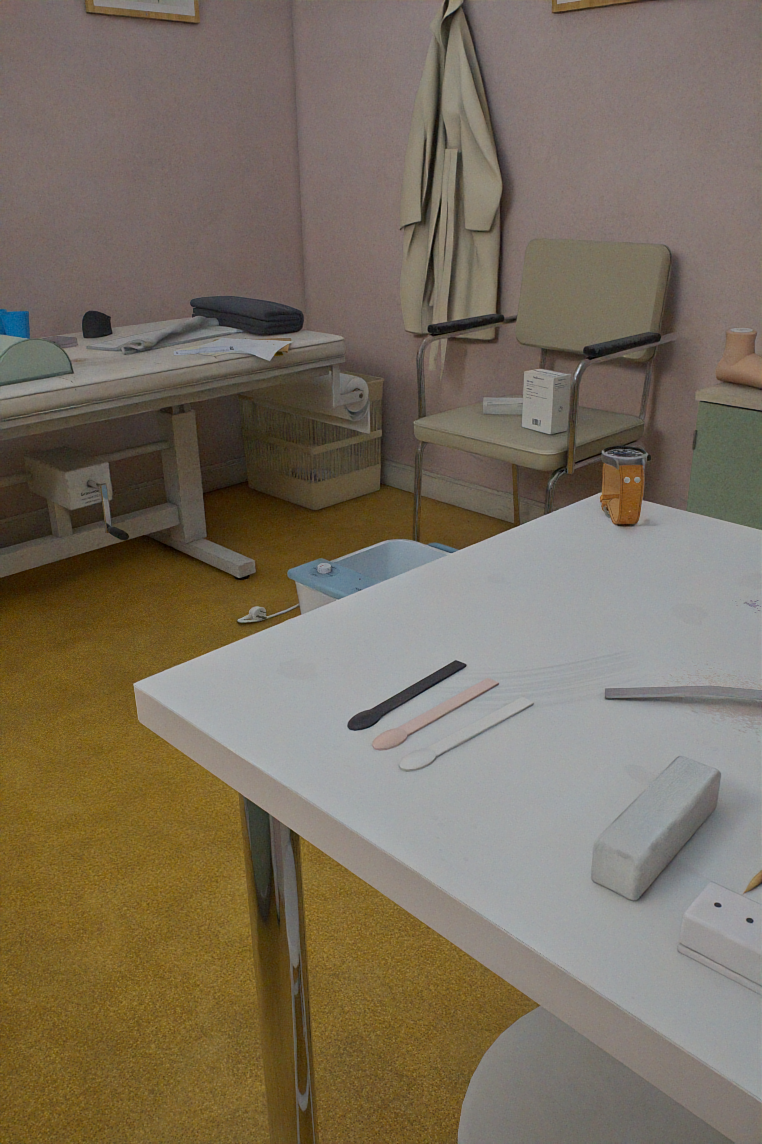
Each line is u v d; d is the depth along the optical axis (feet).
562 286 8.482
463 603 2.455
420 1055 4.114
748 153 7.384
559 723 1.925
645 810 1.533
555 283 8.528
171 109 9.706
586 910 1.444
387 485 11.400
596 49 8.021
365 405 9.332
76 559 9.391
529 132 8.705
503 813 1.662
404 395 10.830
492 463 10.177
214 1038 4.210
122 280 9.841
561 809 1.669
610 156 8.207
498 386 9.816
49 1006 4.384
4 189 8.783
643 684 2.062
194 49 9.703
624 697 1.996
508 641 2.257
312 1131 2.610
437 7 9.025
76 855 5.345
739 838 1.591
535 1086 2.319
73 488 7.687
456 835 1.609
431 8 9.076
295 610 8.241
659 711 1.961
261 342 8.322
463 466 10.492
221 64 9.956
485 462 10.244
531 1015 2.507
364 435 10.764
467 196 9.044
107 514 7.709
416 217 9.498
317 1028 4.251
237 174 10.444
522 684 2.070
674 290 8.142
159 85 9.548
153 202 9.845
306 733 1.905
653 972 1.332
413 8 9.223
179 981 4.508
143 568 9.155
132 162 9.570
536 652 2.204
